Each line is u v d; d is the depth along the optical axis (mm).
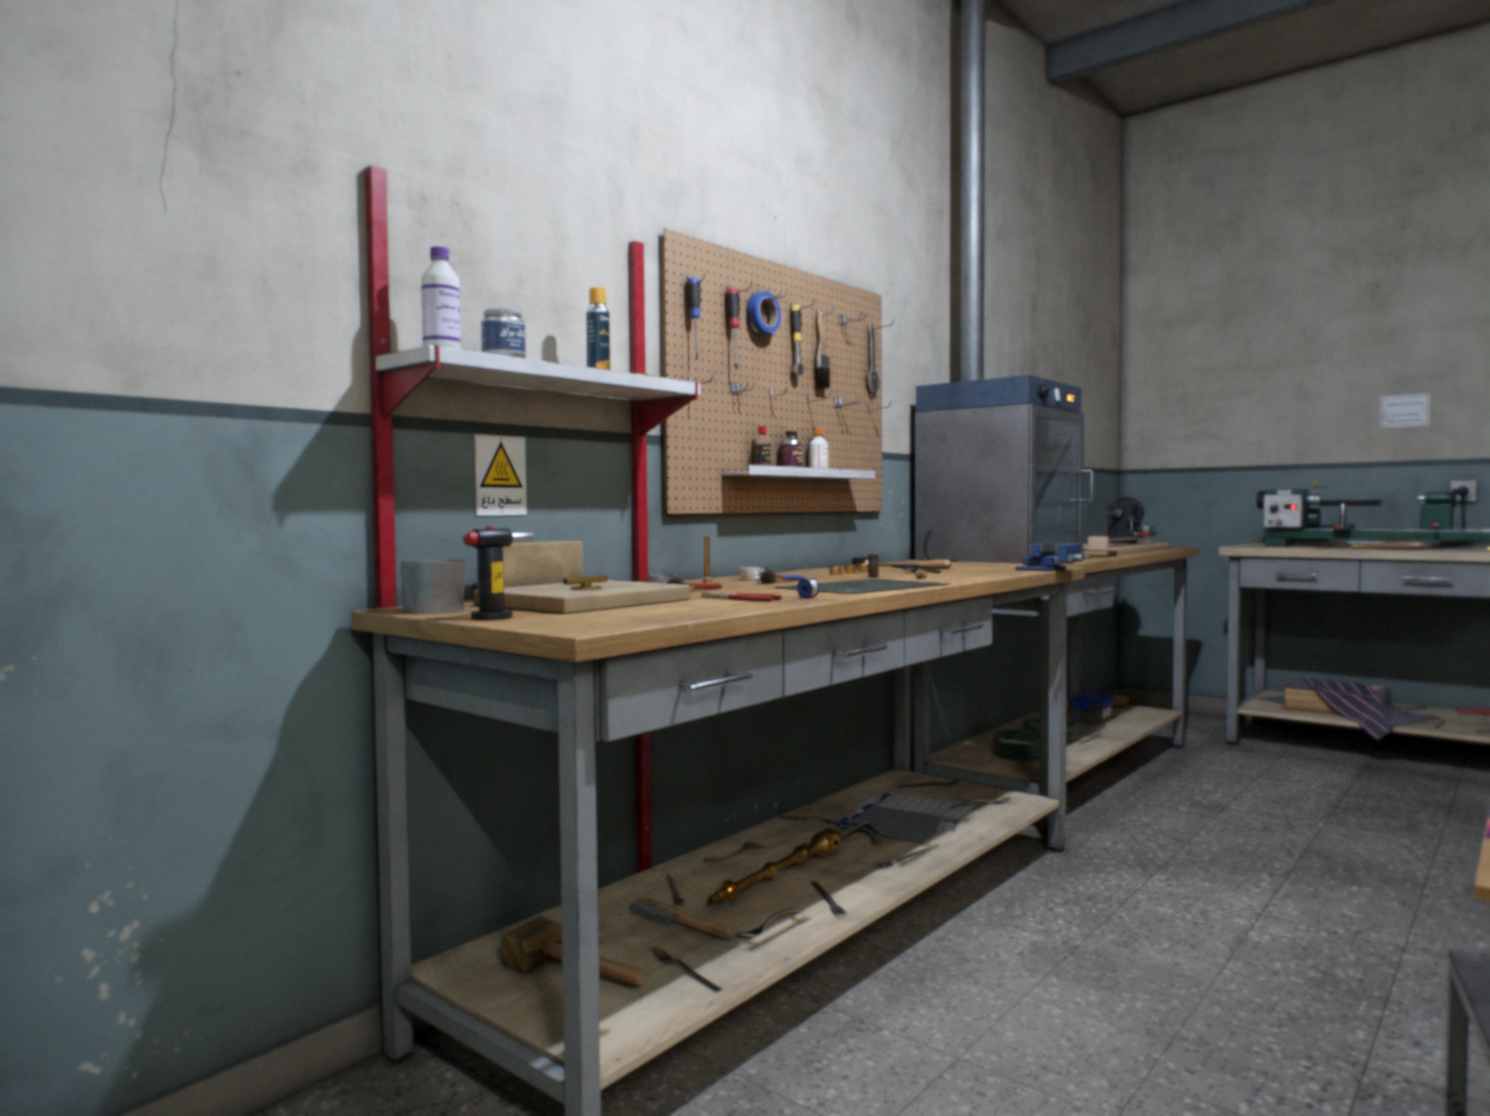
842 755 3049
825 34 2894
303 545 1716
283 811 1699
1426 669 4152
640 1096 1692
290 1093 1708
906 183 3271
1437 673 4128
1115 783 3574
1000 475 3064
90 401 1461
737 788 2655
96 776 1478
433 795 1928
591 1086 1456
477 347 1984
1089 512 4636
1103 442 4759
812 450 2791
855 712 3101
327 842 1762
